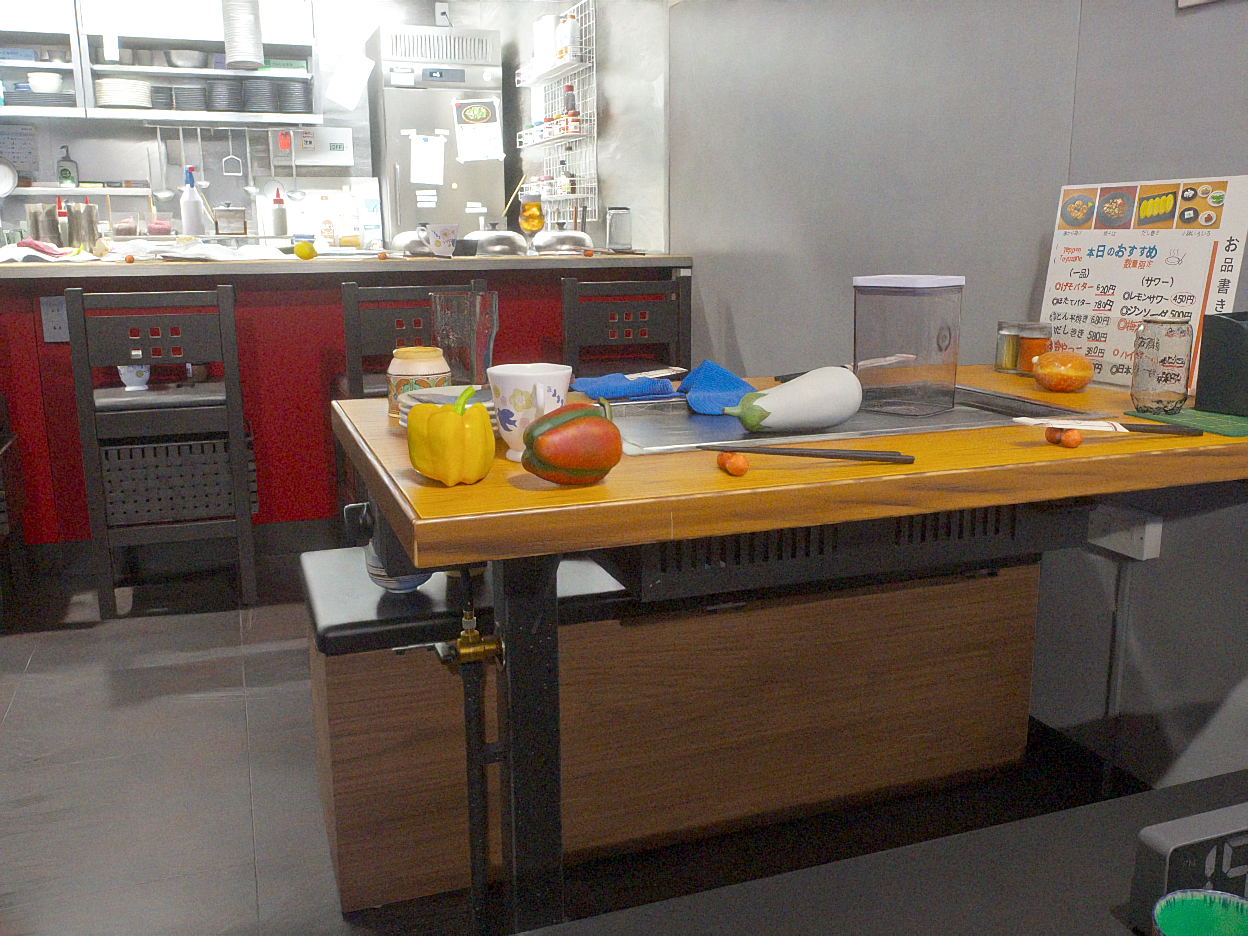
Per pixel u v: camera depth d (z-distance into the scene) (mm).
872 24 2327
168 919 1533
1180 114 1609
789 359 2783
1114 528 1747
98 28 5003
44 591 2949
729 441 1220
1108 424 1211
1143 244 1617
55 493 3027
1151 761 1756
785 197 2738
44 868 1659
